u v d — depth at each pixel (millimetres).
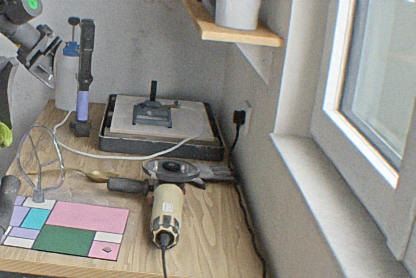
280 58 1339
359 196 968
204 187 1574
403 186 772
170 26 2173
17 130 2392
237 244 1314
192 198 1529
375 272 795
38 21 2228
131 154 1800
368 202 924
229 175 1626
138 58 2230
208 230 1370
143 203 1489
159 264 1224
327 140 1166
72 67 2120
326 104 1208
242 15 1373
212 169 1650
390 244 797
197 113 2021
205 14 1610
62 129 1984
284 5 1322
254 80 1632
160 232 1253
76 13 2200
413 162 746
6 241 1276
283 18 1328
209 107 2185
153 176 1427
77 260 1226
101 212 1424
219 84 2225
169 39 2190
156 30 2185
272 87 1405
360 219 952
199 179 1584
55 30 2232
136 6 2163
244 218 1428
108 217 1401
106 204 1475
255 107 1594
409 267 749
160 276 1193
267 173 1390
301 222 1075
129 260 1234
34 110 2354
